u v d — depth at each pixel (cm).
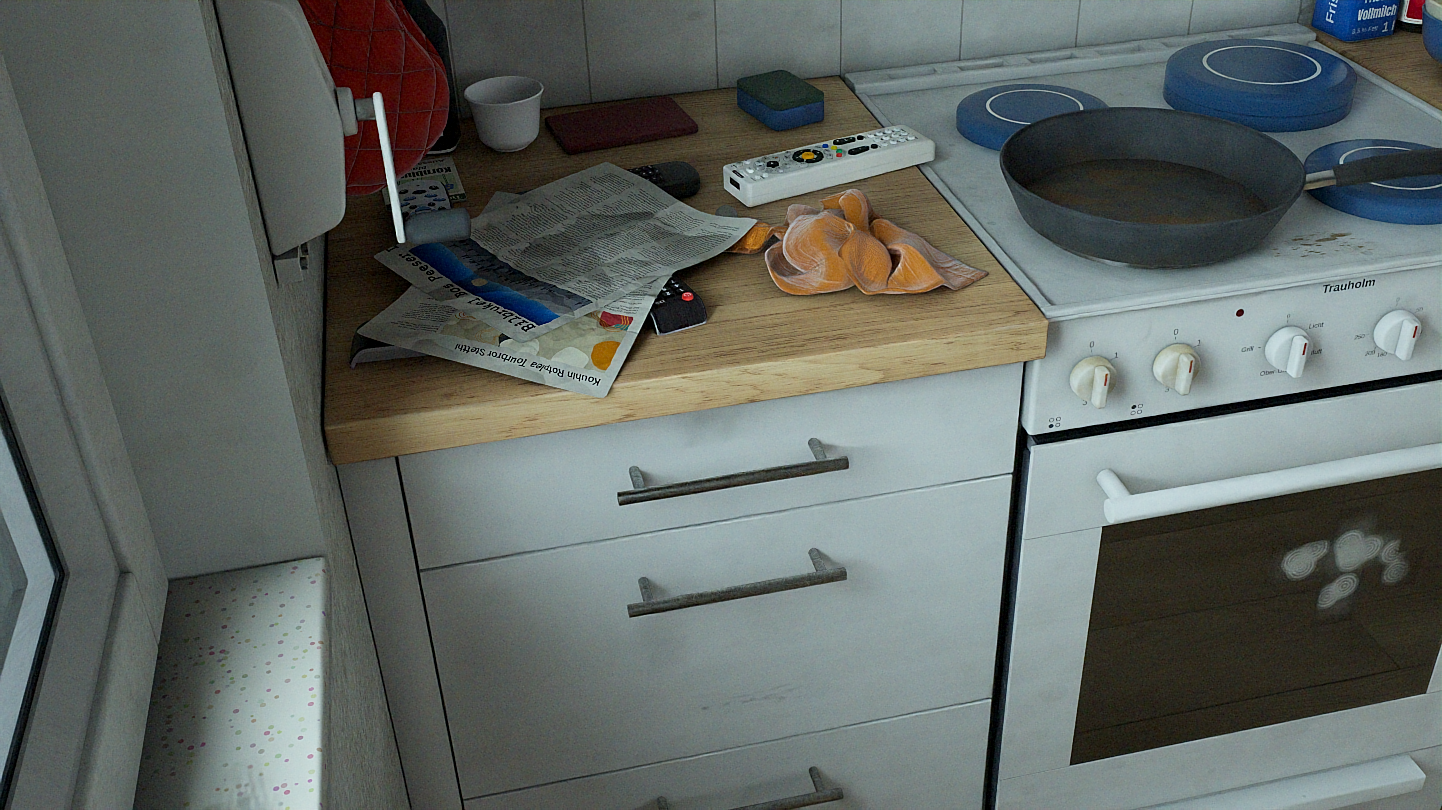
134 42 81.6
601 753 140.0
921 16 168.7
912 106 164.1
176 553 100.0
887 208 139.1
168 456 95.9
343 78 113.9
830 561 133.6
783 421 123.9
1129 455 132.2
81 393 82.2
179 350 92.1
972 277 125.8
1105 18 174.1
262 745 86.9
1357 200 135.8
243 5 87.0
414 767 135.8
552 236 132.5
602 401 114.0
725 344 118.2
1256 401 135.3
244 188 88.5
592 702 136.2
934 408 126.9
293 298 105.5
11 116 76.7
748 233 130.8
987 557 137.7
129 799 79.6
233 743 87.1
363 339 117.2
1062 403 128.2
